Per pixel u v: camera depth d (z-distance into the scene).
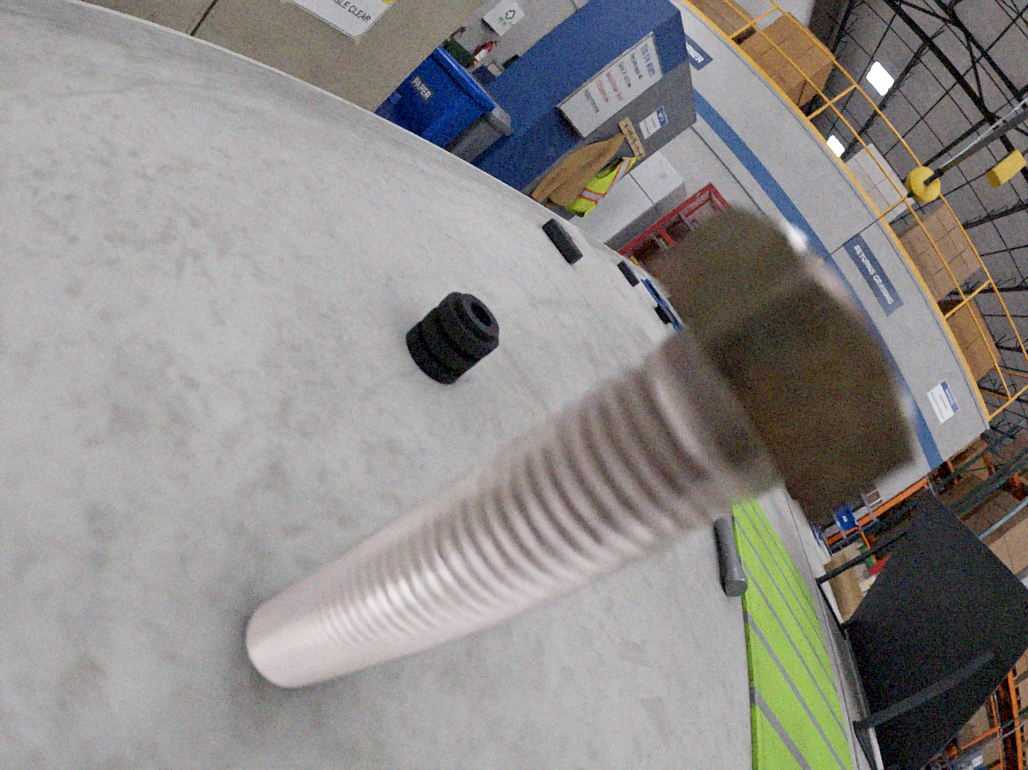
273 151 0.155
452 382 0.164
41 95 0.072
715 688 0.187
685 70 2.849
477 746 0.085
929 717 0.395
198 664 0.056
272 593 0.074
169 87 0.121
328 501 0.097
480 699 0.095
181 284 0.093
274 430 0.096
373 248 0.176
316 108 0.209
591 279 0.523
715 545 0.317
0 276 0.054
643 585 0.192
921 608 0.550
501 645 0.111
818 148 4.940
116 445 0.064
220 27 1.019
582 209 3.920
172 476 0.071
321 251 0.147
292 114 0.184
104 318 0.072
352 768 0.064
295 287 0.127
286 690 0.065
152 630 0.053
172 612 0.058
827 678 0.400
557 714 0.109
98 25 0.099
